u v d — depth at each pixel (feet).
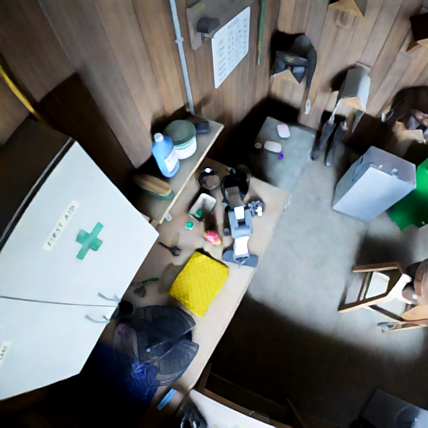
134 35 2.132
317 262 7.130
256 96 7.513
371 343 5.967
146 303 4.170
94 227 1.922
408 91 5.290
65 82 1.729
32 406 2.732
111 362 3.705
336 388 5.550
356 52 5.513
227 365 6.116
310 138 6.834
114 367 3.669
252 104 7.497
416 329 5.910
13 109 1.402
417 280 3.654
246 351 6.249
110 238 2.225
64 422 2.882
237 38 4.229
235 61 4.694
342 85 6.400
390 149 7.690
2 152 1.411
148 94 2.869
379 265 5.281
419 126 4.786
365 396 5.311
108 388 3.504
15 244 1.198
